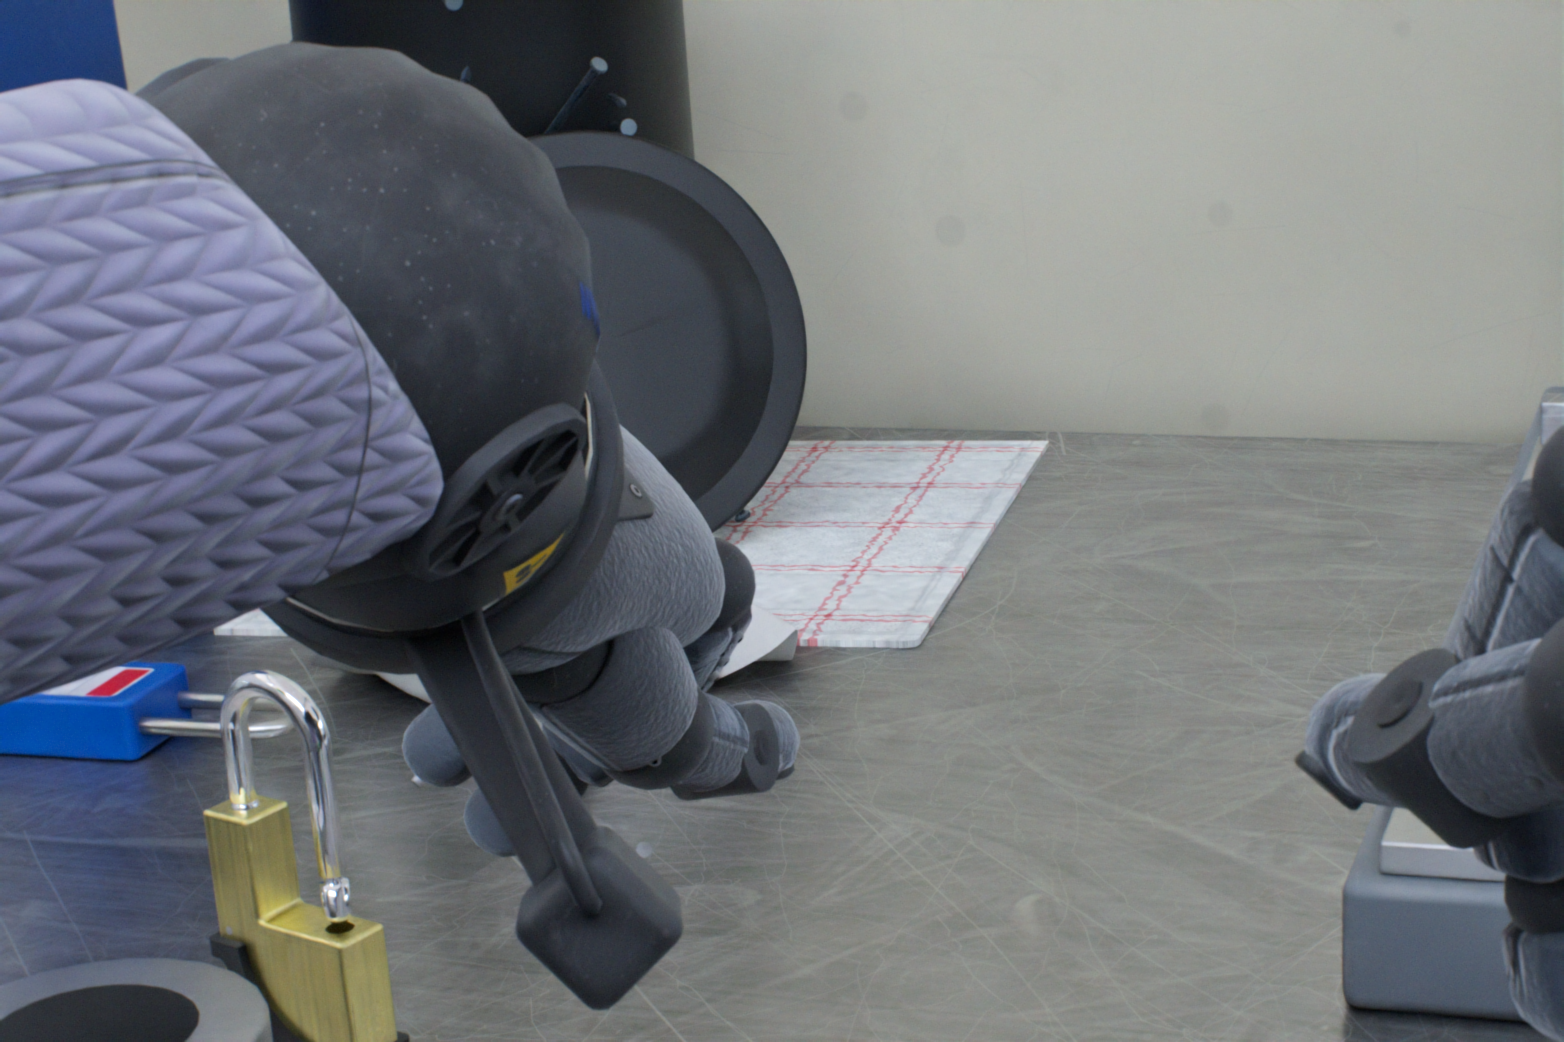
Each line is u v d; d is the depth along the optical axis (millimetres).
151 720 813
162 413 281
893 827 727
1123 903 669
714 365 968
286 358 297
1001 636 877
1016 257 1134
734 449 975
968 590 927
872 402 1175
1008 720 801
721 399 969
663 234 965
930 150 1134
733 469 977
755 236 984
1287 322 1103
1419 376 1091
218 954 609
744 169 1164
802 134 1151
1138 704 807
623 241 961
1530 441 945
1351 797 336
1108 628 877
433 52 971
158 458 281
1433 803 315
